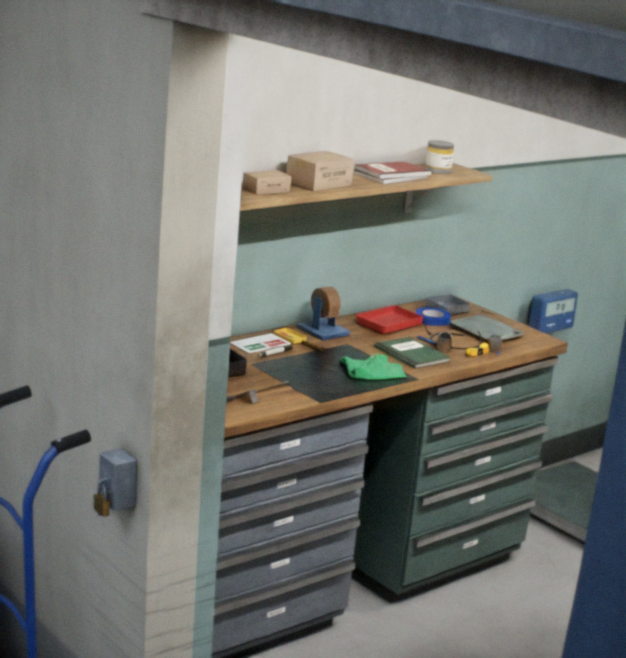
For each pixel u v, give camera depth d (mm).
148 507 3008
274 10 2374
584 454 5907
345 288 4657
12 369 3463
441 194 4811
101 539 3217
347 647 4303
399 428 4400
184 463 3034
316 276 4554
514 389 4546
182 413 2984
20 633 3720
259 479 3880
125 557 3135
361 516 4626
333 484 4124
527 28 1830
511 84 1963
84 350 3130
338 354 4312
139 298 2897
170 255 2826
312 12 2293
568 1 1857
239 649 4124
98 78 2901
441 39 2061
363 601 4589
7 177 3323
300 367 4178
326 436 4036
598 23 1822
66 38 2990
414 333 4564
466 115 4766
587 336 5651
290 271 4473
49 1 3030
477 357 4393
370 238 4657
